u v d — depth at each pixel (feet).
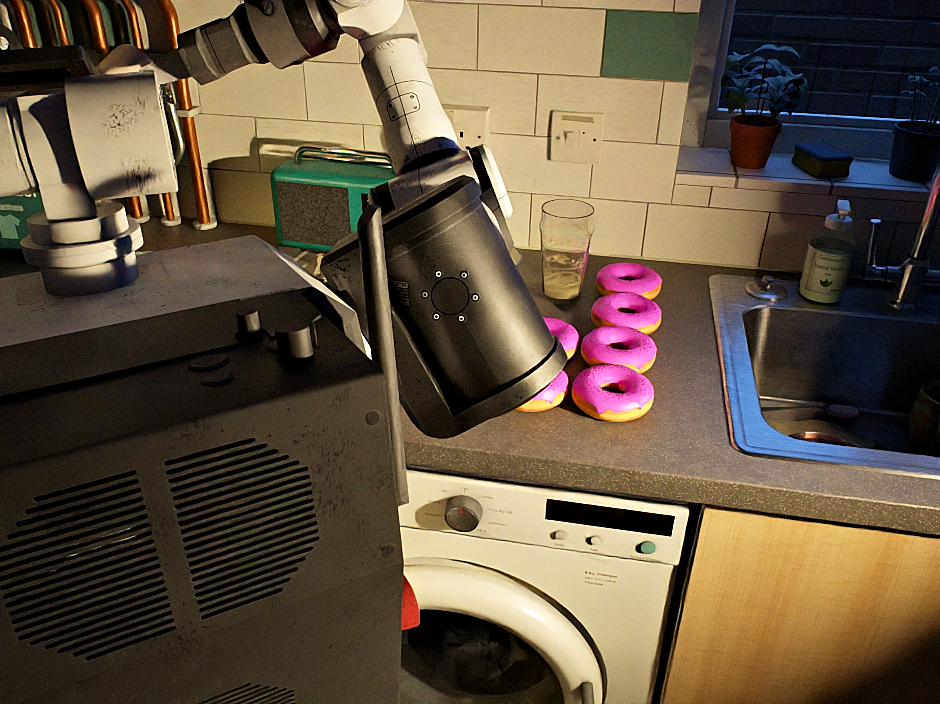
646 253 4.754
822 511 3.038
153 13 4.583
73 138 1.368
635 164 4.504
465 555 3.715
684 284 4.490
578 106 4.403
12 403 1.103
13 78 1.472
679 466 3.127
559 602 3.754
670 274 4.598
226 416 1.049
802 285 4.329
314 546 1.180
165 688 1.171
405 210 1.708
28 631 1.022
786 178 4.440
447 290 1.705
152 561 1.069
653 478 3.107
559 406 3.462
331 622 1.269
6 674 1.028
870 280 4.268
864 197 4.362
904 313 4.214
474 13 4.263
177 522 1.067
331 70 4.556
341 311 1.494
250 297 1.431
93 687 1.098
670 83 4.255
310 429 1.112
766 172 4.523
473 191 1.733
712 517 3.280
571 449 3.209
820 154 4.431
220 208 5.134
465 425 1.774
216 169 5.006
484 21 4.274
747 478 3.071
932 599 3.281
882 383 4.341
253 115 4.777
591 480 3.168
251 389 1.104
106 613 1.063
